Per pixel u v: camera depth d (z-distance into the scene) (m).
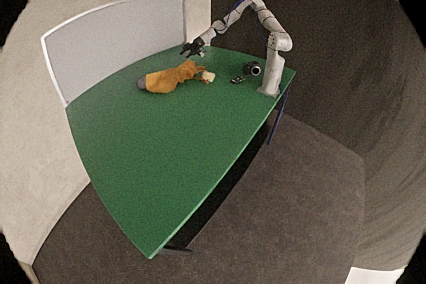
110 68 1.016
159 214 0.379
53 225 0.817
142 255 0.934
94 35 0.713
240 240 1.077
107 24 0.747
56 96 0.710
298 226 1.112
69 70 0.683
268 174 1.502
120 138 0.563
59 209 0.932
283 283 0.757
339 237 0.936
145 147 0.536
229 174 1.239
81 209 1.100
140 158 0.503
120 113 0.673
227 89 0.803
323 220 1.107
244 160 1.331
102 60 0.908
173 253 0.514
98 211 1.135
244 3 0.674
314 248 0.932
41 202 0.684
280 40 0.544
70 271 0.542
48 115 0.688
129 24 0.913
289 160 1.613
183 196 0.421
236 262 0.945
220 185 1.174
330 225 1.053
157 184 0.442
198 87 0.814
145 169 0.475
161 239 0.331
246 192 1.378
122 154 0.511
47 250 0.544
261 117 0.654
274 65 0.647
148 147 0.536
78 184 1.179
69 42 0.555
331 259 0.798
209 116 0.651
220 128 0.604
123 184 0.431
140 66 1.096
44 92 0.580
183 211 0.390
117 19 0.790
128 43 1.027
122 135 0.574
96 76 0.936
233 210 1.263
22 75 0.293
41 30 0.269
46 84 0.571
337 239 0.928
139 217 0.366
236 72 0.961
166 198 0.414
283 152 1.689
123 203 0.388
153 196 0.415
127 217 0.361
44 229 0.659
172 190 0.432
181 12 1.251
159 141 0.556
